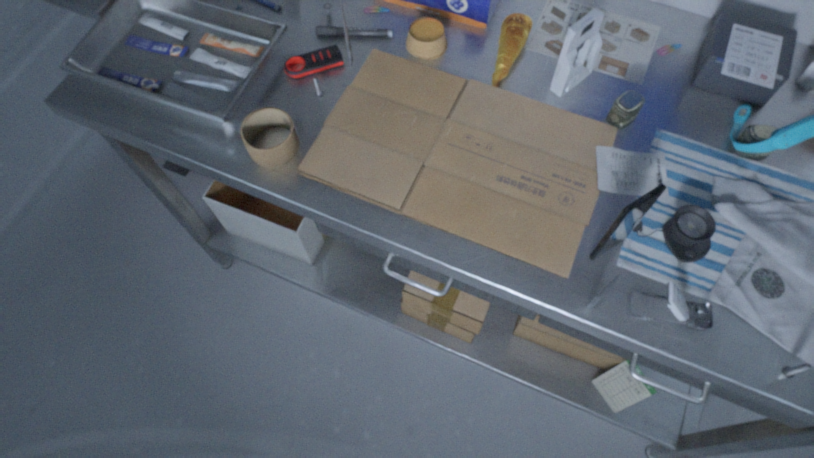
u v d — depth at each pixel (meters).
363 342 1.536
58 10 2.155
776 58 0.842
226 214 1.339
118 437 1.433
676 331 0.729
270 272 1.433
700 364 0.709
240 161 0.864
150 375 1.505
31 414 1.464
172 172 1.803
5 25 2.122
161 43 0.975
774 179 0.831
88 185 1.786
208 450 1.415
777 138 0.785
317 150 0.862
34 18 2.137
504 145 0.860
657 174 0.838
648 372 1.290
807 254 0.758
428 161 0.849
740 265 0.767
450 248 0.790
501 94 0.906
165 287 1.621
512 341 1.329
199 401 1.471
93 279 1.636
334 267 1.425
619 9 1.000
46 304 1.603
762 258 0.771
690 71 0.931
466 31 0.981
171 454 1.412
